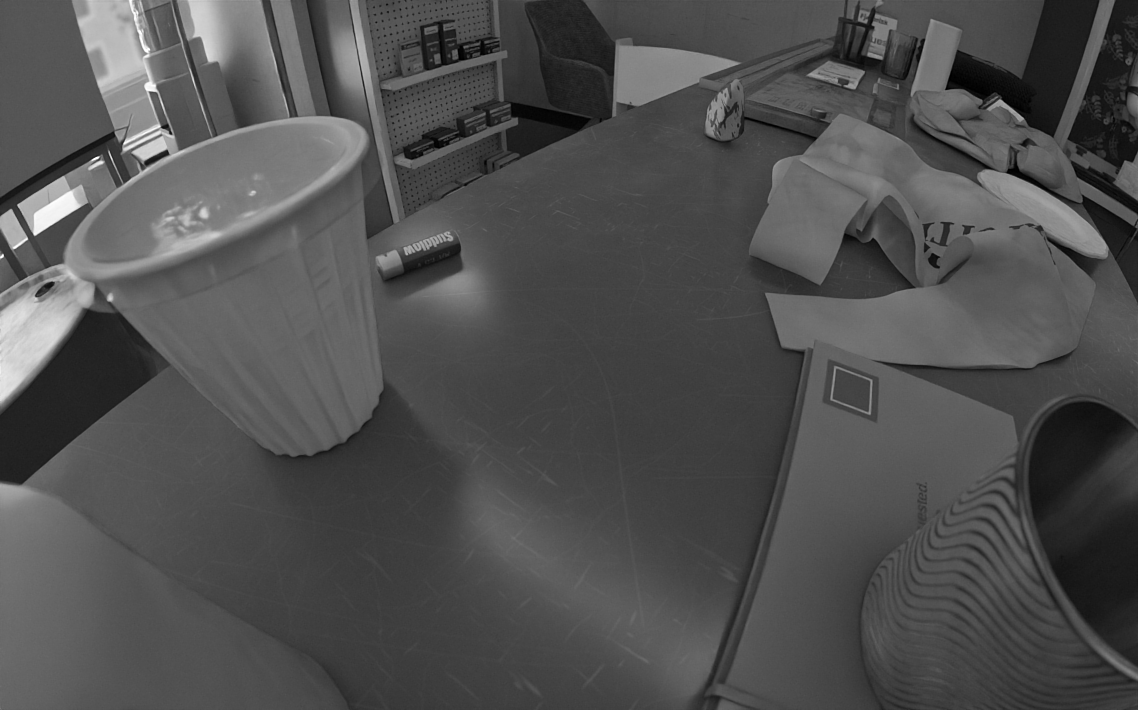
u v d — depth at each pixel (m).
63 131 1.100
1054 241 0.323
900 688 0.093
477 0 1.553
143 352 0.810
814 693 0.107
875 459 0.162
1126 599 0.068
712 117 0.405
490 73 1.793
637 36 2.344
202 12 1.700
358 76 1.409
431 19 1.453
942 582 0.086
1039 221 0.338
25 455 0.479
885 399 0.182
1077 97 0.730
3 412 0.436
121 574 0.054
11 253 1.105
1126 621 0.065
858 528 0.143
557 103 2.091
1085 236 0.320
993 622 0.067
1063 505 0.097
